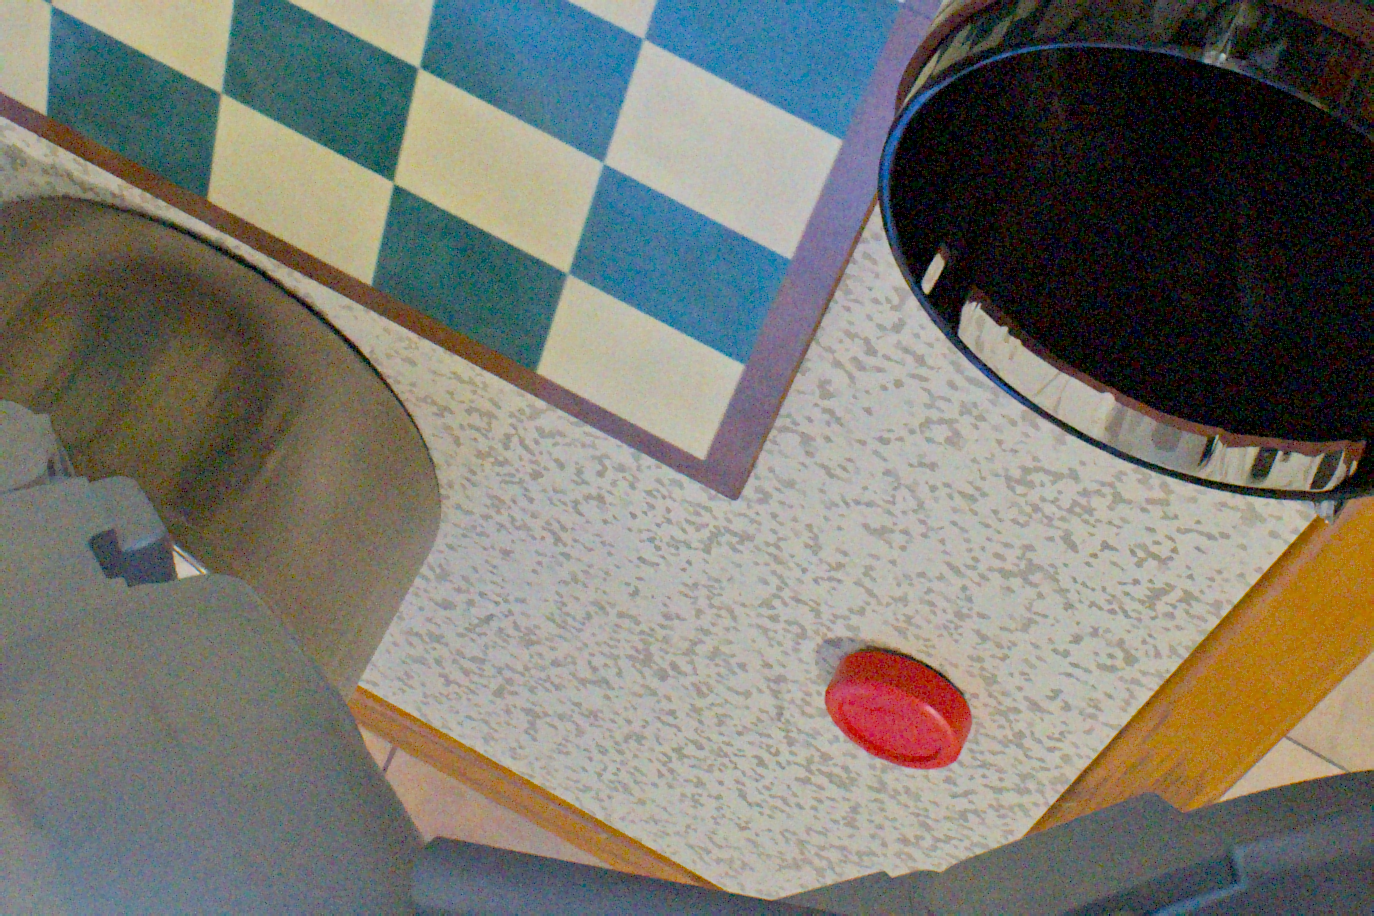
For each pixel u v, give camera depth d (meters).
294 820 0.247
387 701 0.778
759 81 0.515
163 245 0.640
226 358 0.628
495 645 0.725
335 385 0.641
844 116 0.511
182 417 0.617
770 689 0.681
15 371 0.615
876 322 0.560
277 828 0.246
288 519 0.624
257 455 0.623
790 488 0.616
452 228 0.590
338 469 0.637
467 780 0.788
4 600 0.293
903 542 0.612
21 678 0.269
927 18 0.484
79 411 0.610
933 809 0.689
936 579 0.616
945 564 0.611
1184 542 0.568
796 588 0.644
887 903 0.264
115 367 0.618
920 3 0.482
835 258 0.542
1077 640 0.610
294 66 0.573
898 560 0.617
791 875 0.746
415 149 0.575
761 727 0.696
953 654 0.635
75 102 0.618
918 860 0.710
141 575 0.311
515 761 0.768
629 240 0.566
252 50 0.575
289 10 0.560
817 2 0.493
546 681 0.727
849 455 0.597
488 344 0.615
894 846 0.710
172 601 0.280
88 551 0.303
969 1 0.356
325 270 0.622
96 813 0.248
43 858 0.245
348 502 0.639
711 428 0.601
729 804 0.732
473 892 0.226
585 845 0.785
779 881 0.751
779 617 0.656
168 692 0.263
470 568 0.702
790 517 0.624
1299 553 0.555
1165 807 0.272
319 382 0.639
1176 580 0.579
